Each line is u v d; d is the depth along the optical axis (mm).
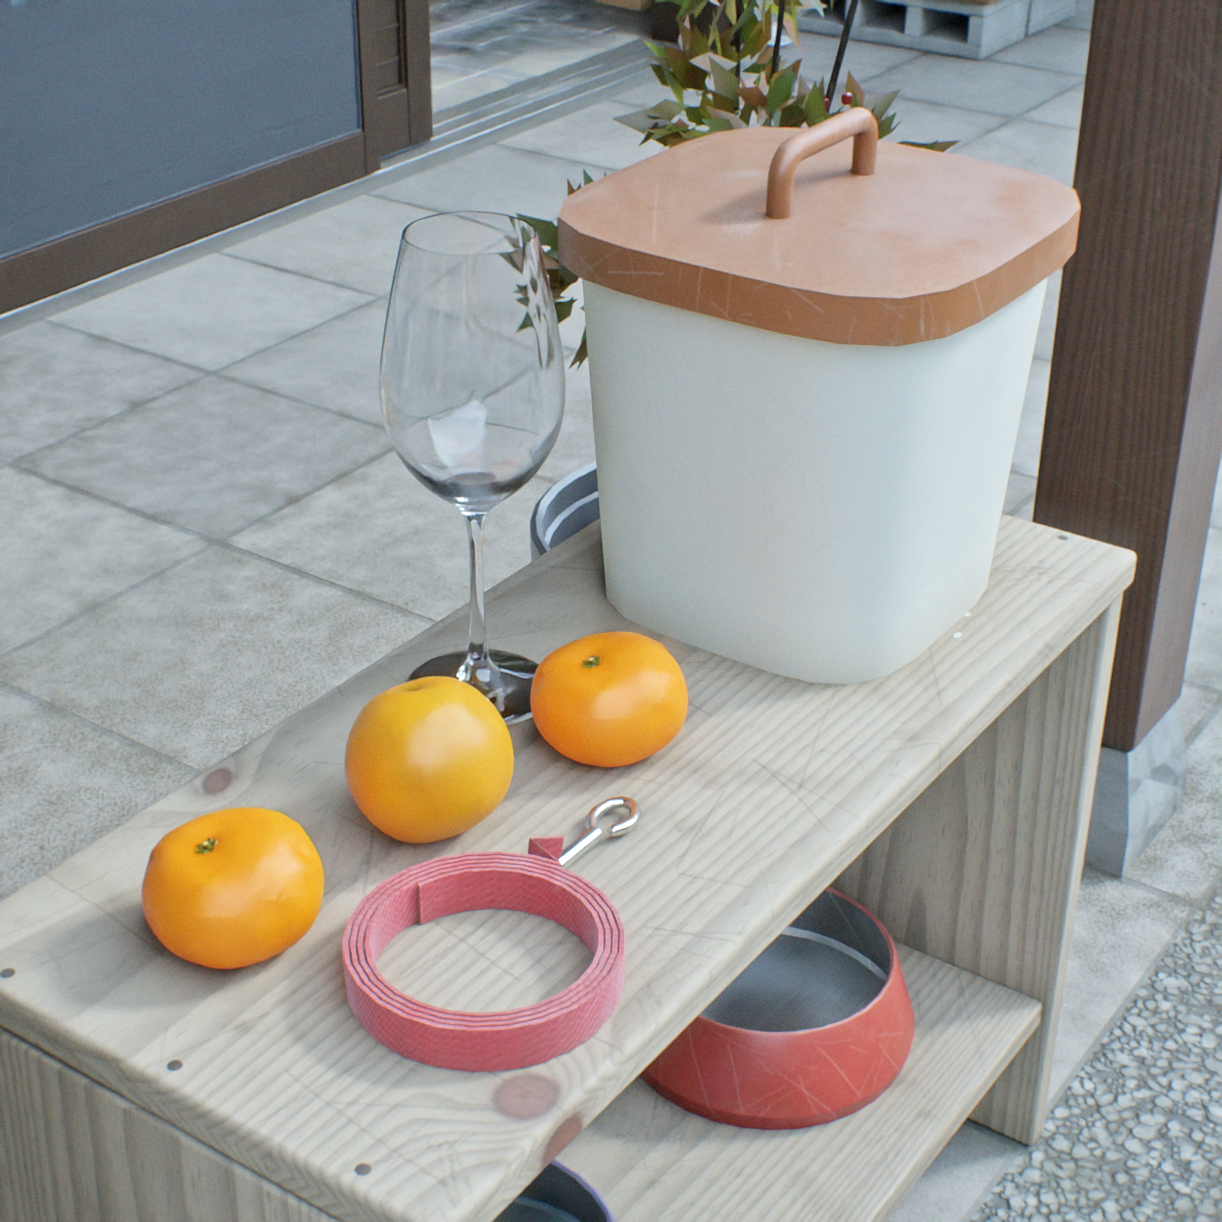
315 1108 741
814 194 980
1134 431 1417
